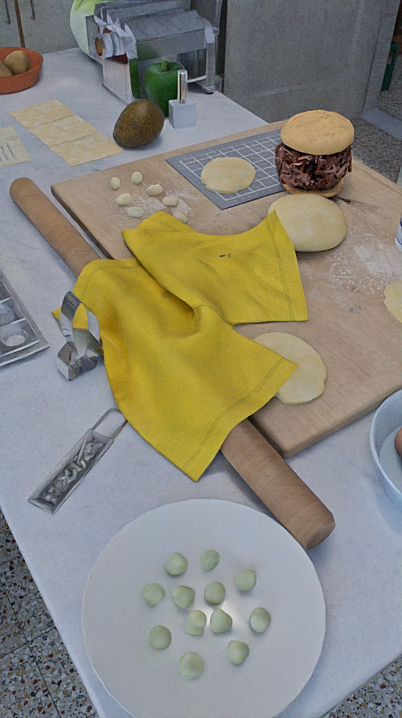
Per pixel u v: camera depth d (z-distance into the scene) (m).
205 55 1.200
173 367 0.646
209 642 0.488
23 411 0.654
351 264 0.819
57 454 0.616
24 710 1.189
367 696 1.224
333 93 2.942
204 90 1.248
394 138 2.981
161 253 0.790
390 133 3.018
